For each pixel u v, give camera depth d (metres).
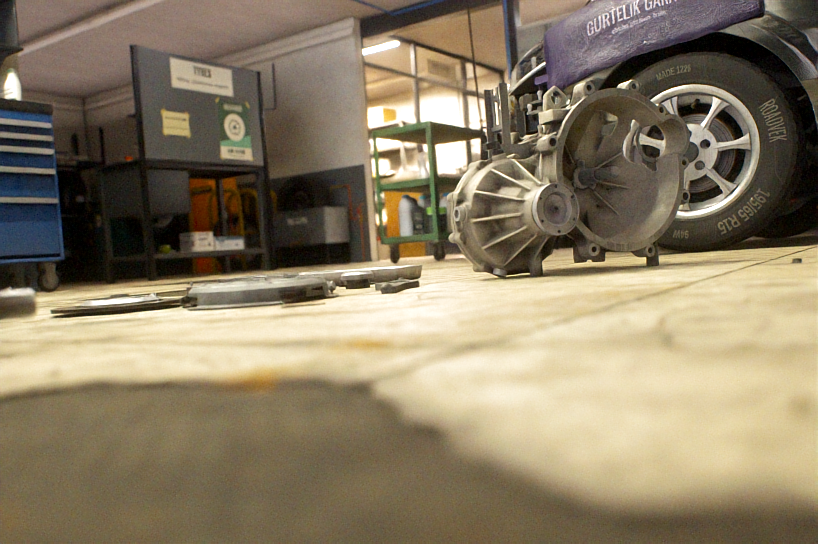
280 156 8.481
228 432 0.336
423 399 0.356
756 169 2.276
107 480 0.272
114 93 10.074
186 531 0.213
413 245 9.064
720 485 0.206
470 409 0.327
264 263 6.625
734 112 2.340
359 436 0.310
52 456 0.315
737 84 2.289
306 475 0.260
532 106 1.719
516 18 6.972
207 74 6.129
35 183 4.001
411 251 9.085
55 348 0.759
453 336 0.603
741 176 2.341
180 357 0.600
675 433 0.263
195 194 7.935
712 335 0.498
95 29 7.593
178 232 9.211
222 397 0.426
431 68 9.131
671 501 0.197
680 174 1.639
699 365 0.391
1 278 4.326
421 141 5.239
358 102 7.828
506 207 1.508
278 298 1.237
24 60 8.476
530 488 0.228
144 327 0.954
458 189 1.575
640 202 1.703
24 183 3.953
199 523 0.219
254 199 8.745
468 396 0.355
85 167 10.176
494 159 1.576
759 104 2.258
